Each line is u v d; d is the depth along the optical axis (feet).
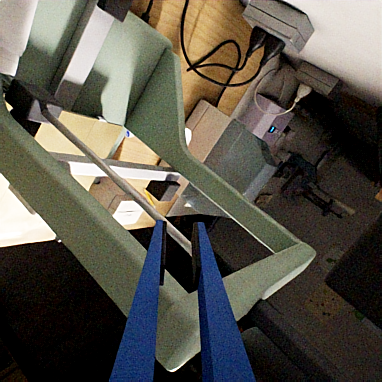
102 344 14.581
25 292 8.623
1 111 1.208
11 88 1.271
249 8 2.405
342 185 9.973
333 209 10.066
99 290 11.396
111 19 1.851
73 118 1.919
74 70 1.871
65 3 1.709
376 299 0.315
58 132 1.906
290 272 1.479
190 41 2.741
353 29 2.018
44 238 2.924
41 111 1.267
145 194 3.636
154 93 2.354
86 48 1.845
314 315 10.268
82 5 1.771
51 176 1.040
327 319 10.106
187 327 0.806
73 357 13.200
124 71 2.193
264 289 1.189
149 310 0.426
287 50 3.625
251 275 1.181
